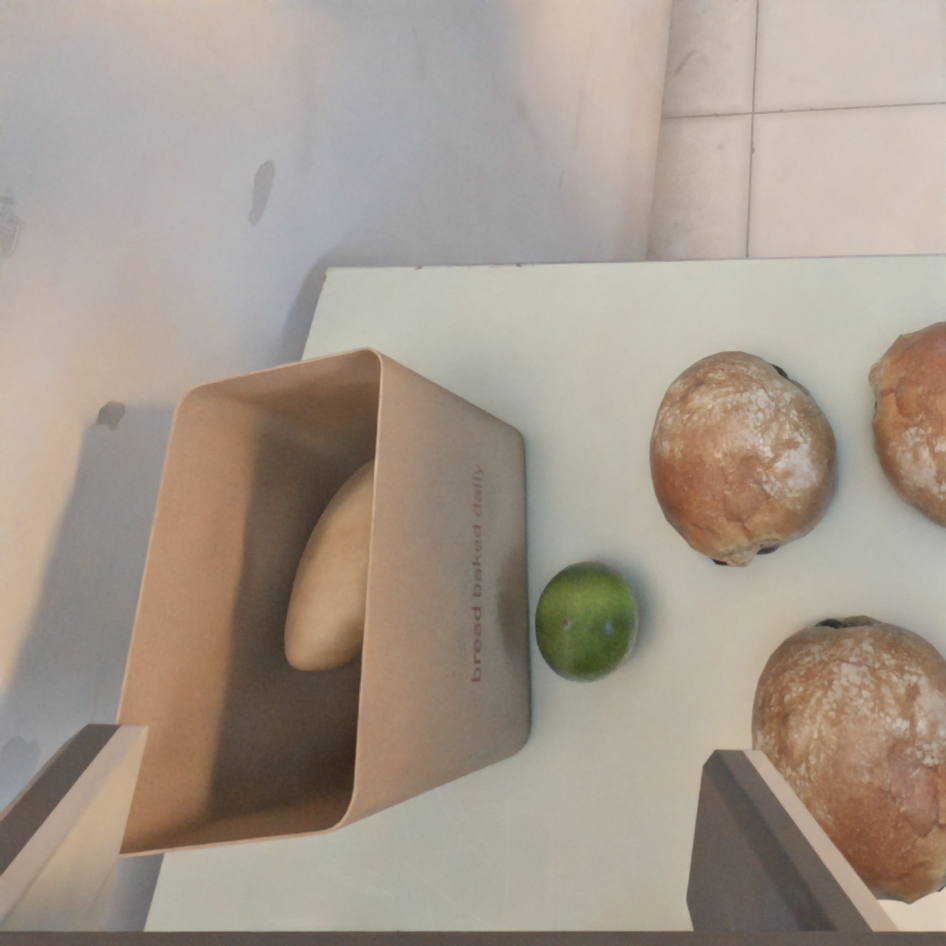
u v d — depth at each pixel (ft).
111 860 0.359
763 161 4.656
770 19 5.103
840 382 1.651
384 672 1.146
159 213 1.765
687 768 1.419
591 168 3.943
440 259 2.724
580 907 1.369
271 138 2.074
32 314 1.508
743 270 1.814
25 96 1.522
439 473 1.399
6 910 0.255
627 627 1.429
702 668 1.483
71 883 0.309
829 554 1.515
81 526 1.564
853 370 1.655
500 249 3.092
